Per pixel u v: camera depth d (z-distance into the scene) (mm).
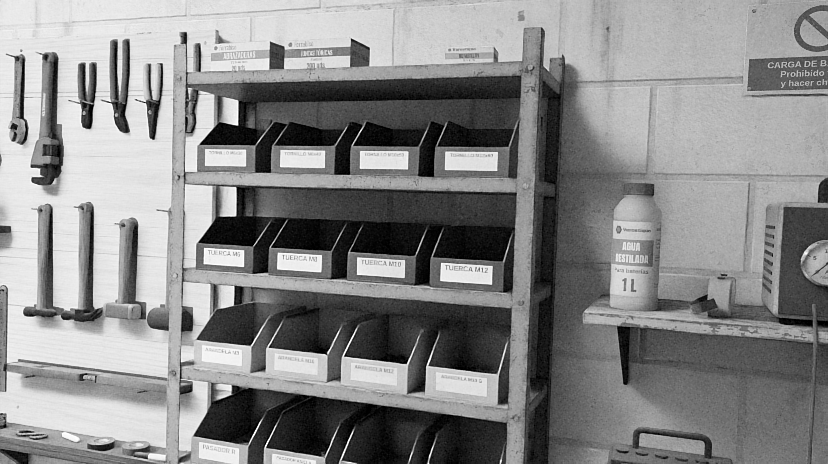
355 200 1843
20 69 2137
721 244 1556
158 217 2006
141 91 2011
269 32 1910
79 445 2026
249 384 1617
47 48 2117
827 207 1240
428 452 1641
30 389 2179
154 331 2022
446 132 1523
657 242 1389
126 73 2015
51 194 2130
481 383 1449
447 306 1768
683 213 1578
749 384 1546
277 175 1577
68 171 2106
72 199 2105
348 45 1561
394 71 1478
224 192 1972
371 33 1813
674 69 1576
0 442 2049
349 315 1809
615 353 1637
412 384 1527
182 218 1659
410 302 1800
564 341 1674
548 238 1663
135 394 2050
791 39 1495
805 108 1495
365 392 1522
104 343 2082
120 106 2021
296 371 1594
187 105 1962
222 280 1633
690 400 1586
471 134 1682
